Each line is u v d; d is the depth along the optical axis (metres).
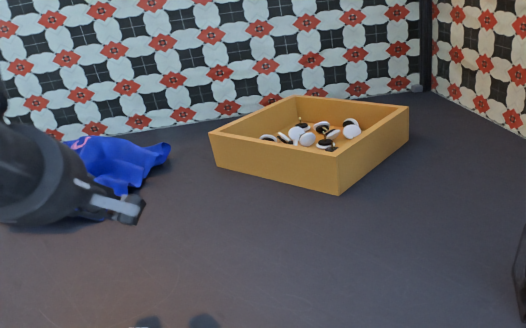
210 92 0.910
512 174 0.587
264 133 0.777
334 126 0.798
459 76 0.833
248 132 0.744
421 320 0.375
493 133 0.717
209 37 0.845
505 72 0.690
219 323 0.403
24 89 0.844
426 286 0.414
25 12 0.761
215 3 0.809
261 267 0.473
